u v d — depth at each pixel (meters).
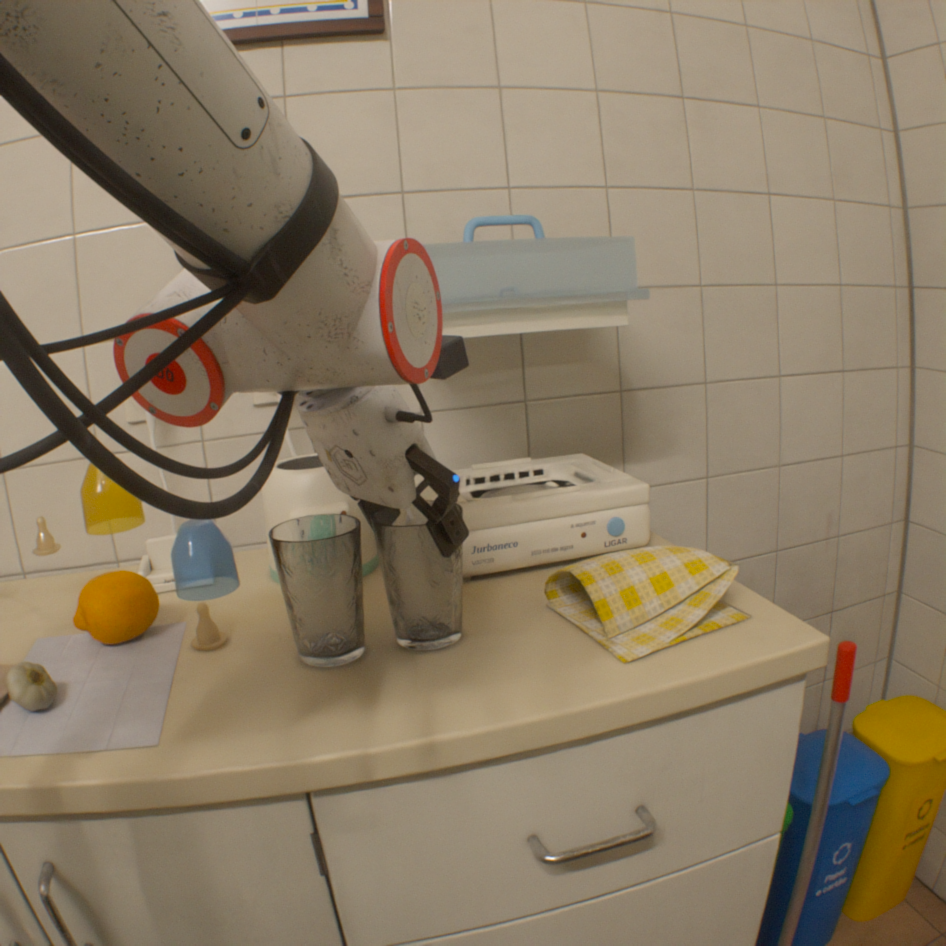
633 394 1.105
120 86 0.214
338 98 0.921
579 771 0.577
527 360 1.057
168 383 0.426
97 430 0.938
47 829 0.483
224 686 0.620
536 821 0.578
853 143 1.112
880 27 1.068
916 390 1.226
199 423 0.442
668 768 0.599
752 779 0.629
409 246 0.393
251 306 0.342
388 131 0.947
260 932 0.544
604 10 0.971
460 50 0.942
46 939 0.503
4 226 0.848
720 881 0.654
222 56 0.242
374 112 0.936
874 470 1.253
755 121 1.062
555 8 0.956
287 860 0.534
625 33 0.986
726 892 0.661
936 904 1.132
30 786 0.463
